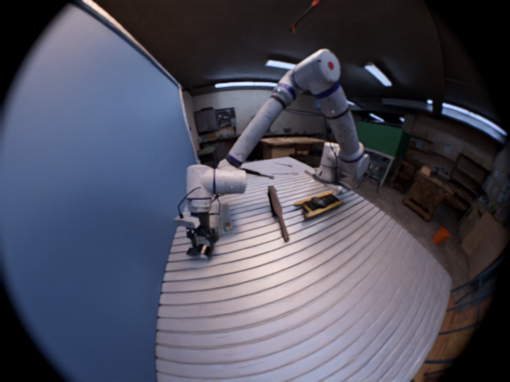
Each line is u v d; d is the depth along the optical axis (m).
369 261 0.265
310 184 0.796
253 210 0.627
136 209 0.280
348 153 0.458
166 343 0.118
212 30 0.545
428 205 0.645
